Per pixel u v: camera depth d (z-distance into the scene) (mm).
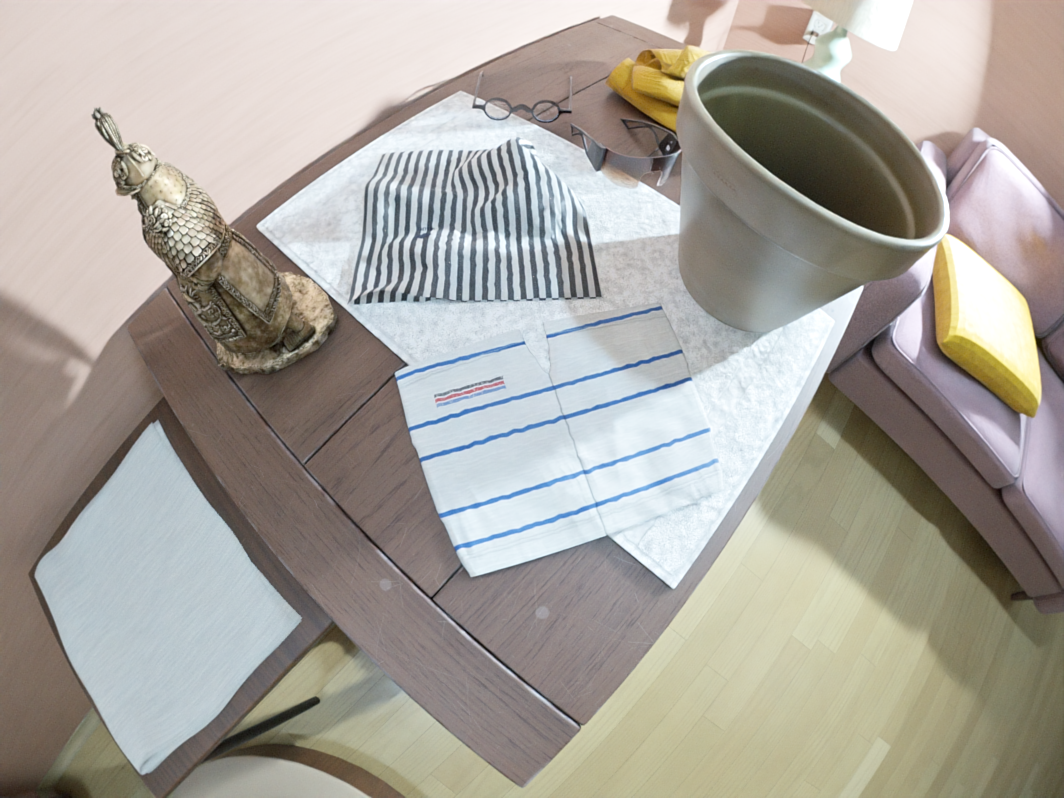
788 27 1073
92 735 807
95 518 491
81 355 427
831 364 1063
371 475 394
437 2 500
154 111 332
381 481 392
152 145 357
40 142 241
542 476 389
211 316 338
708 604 1050
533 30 674
